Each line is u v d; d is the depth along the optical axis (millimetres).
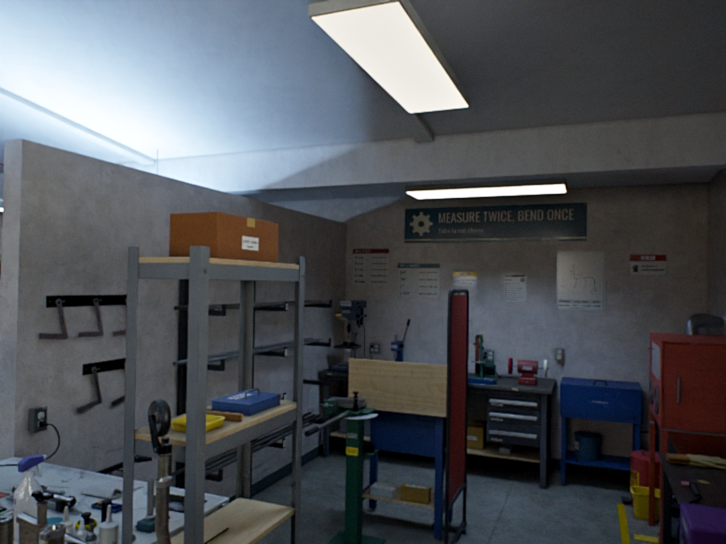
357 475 3672
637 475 4435
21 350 2690
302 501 4477
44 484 2282
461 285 5752
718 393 3376
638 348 5133
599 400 4823
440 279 5837
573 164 3561
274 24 2662
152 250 3492
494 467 5397
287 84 3272
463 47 2759
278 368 4922
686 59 2737
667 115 3361
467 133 3818
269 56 2963
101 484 2274
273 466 4858
